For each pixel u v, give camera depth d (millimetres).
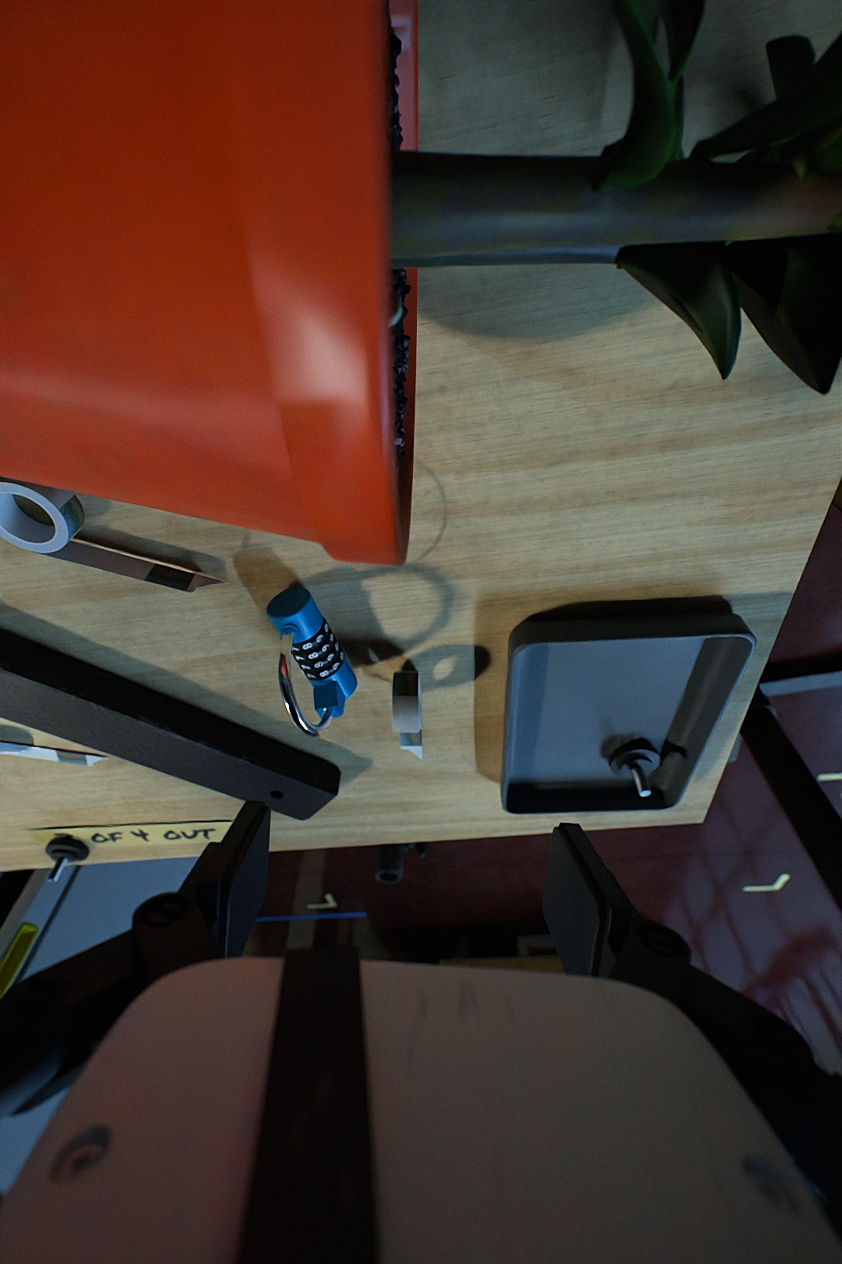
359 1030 76
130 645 309
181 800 425
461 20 148
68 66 55
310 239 57
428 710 345
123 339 71
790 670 1176
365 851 1787
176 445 85
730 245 128
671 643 297
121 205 61
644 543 258
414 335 185
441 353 202
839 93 92
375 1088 69
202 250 62
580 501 243
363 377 66
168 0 52
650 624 277
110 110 56
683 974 106
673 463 230
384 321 62
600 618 284
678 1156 66
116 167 59
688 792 408
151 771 397
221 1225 55
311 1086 66
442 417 218
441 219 106
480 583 275
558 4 146
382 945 2413
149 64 54
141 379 75
